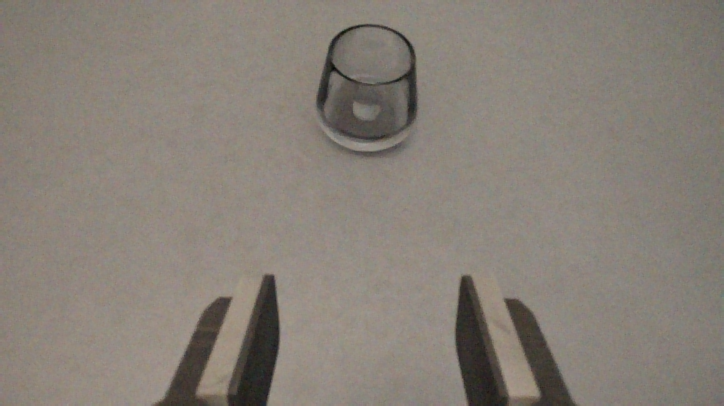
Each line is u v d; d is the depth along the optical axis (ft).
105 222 0.858
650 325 0.816
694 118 1.061
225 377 0.279
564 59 1.131
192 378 0.295
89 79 1.023
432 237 0.878
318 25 1.144
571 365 0.775
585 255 0.876
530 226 0.900
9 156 0.916
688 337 0.809
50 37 1.079
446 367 0.764
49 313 0.772
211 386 0.273
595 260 0.872
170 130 0.967
